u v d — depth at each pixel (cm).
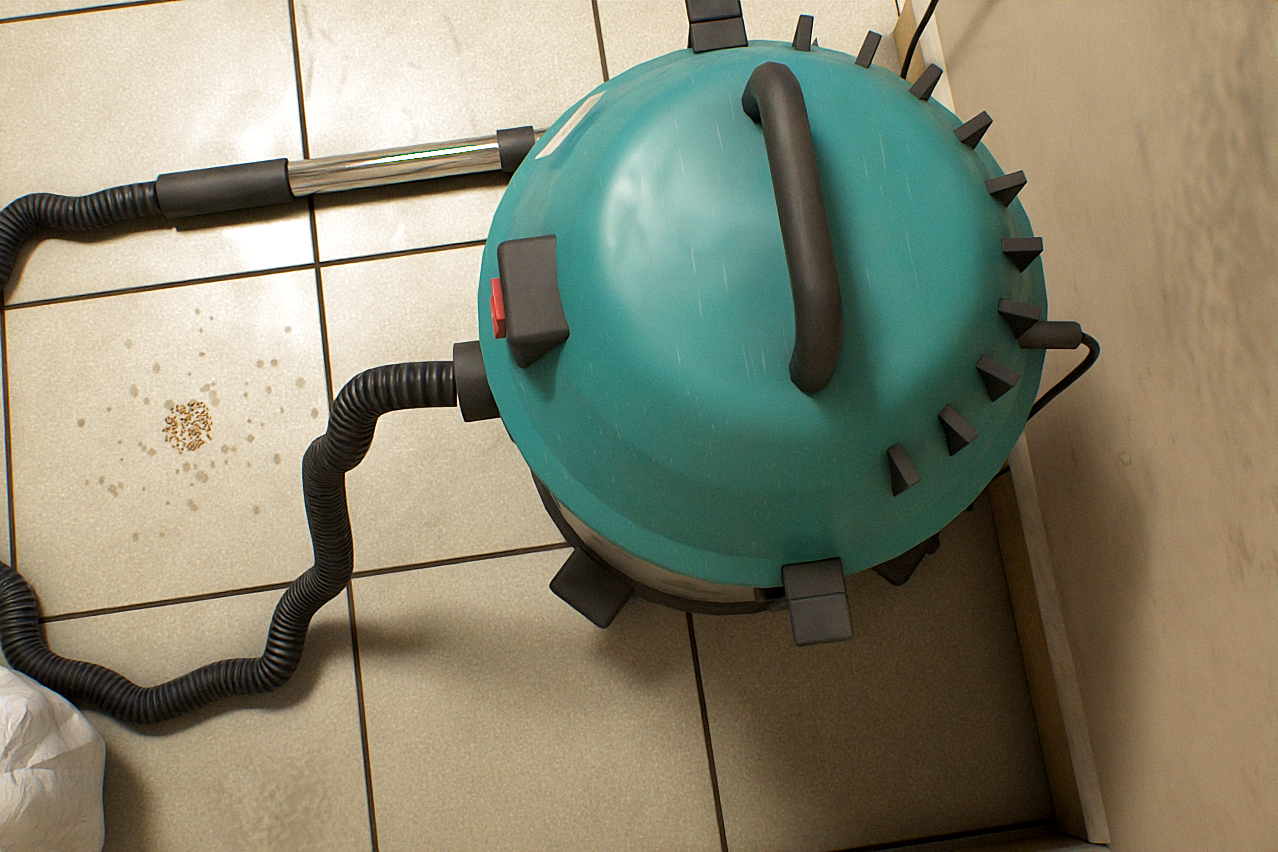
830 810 108.8
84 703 110.8
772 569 70.2
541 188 70.8
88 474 114.9
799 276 57.1
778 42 77.4
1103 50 80.5
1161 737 86.6
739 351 62.0
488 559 113.3
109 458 115.2
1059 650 102.4
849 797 109.0
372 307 118.1
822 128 64.4
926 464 66.7
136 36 123.9
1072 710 101.4
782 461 63.3
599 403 65.5
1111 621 92.4
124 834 108.5
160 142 121.6
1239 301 68.4
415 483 114.7
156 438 115.6
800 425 62.0
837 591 69.6
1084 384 91.2
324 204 120.2
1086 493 93.7
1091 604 95.8
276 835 108.3
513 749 109.9
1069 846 101.1
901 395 62.4
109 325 117.8
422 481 114.7
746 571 70.4
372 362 117.0
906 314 62.5
